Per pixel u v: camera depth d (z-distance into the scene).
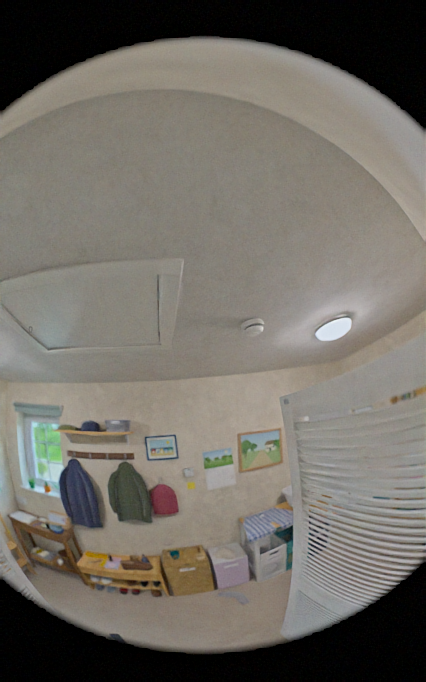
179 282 0.590
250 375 2.083
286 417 0.624
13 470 1.041
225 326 0.953
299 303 0.815
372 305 0.884
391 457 0.215
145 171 0.260
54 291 0.513
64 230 0.330
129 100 0.099
